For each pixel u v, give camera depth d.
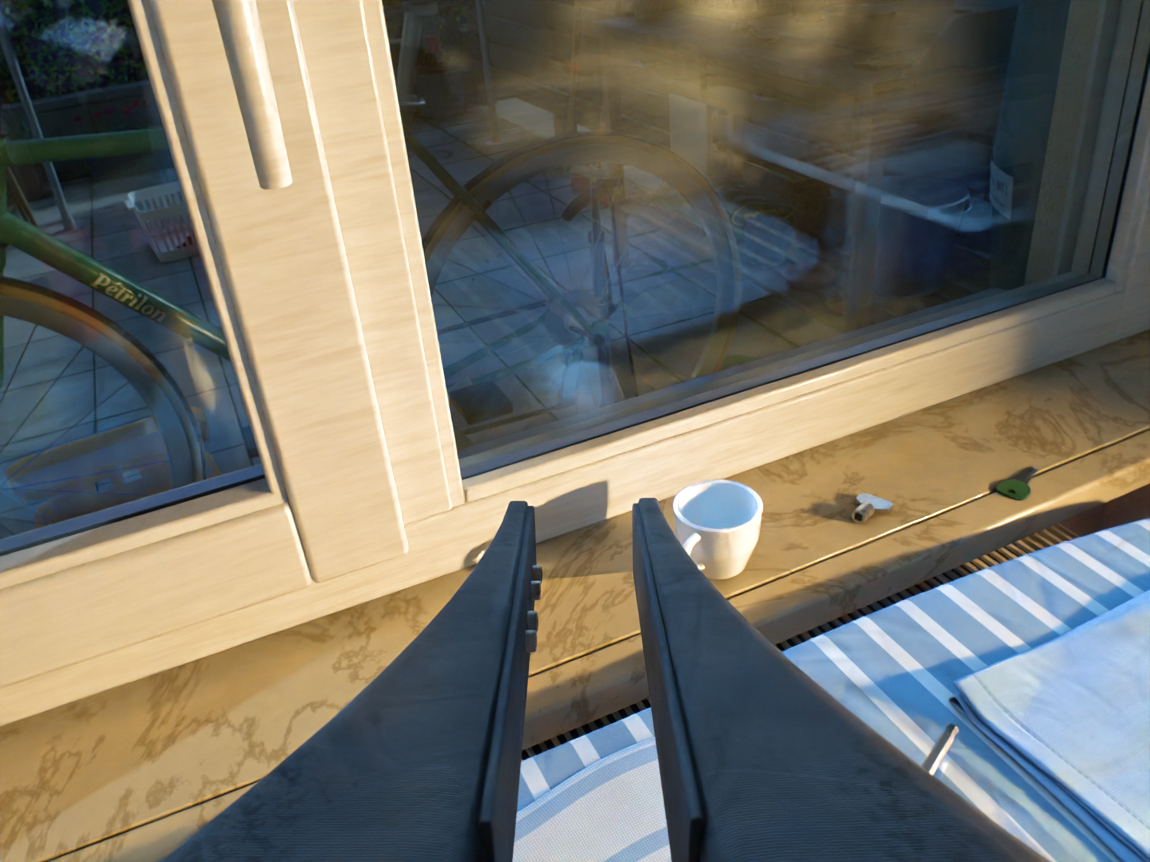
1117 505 1.084
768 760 0.092
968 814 0.083
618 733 0.549
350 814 0.085
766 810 0.084
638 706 0.773
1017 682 0.546
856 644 0.593
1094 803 0.475
